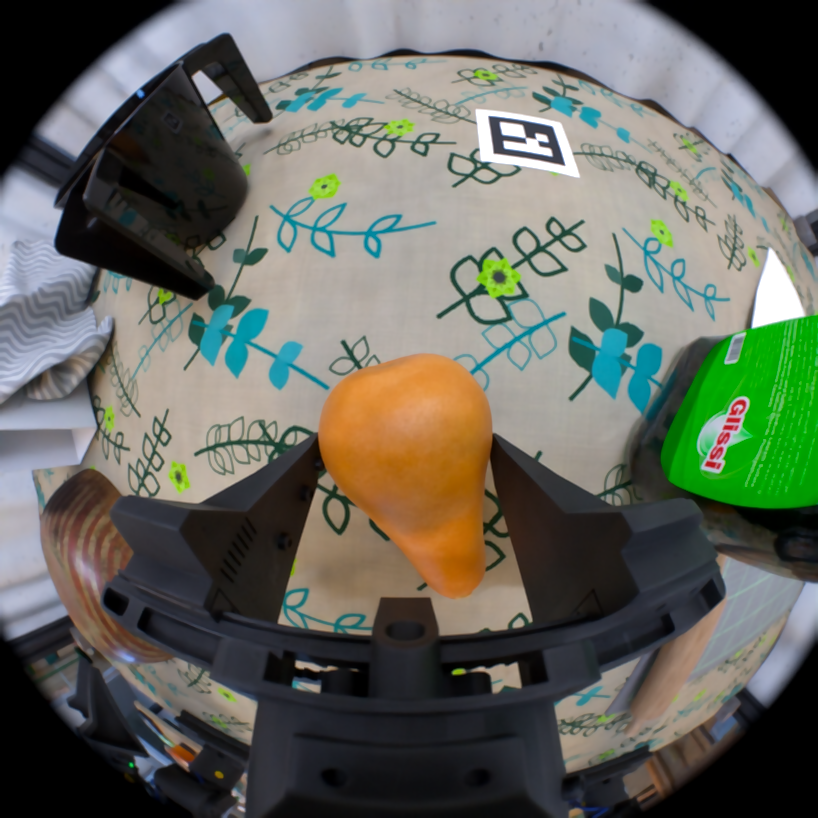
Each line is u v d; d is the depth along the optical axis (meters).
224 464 0.169
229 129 0.183
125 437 0.181
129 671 0.190
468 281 0.158
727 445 0.073
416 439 0.092
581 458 0.151
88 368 0.160
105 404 0.185
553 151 0.154
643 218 0.148
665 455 0.111
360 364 0.163
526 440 0.154
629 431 0.148
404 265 0.162
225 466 0.169
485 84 0.160
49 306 0.128
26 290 0.092
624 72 0.112
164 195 0.105
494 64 0.160
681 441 0.105
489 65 0.160
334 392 0.111
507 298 0.156
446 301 0.159
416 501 0.099
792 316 0.116
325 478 0.163
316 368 0.165
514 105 0.158
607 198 0.151
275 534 0.085
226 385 0.170
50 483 0.204
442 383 0.100
